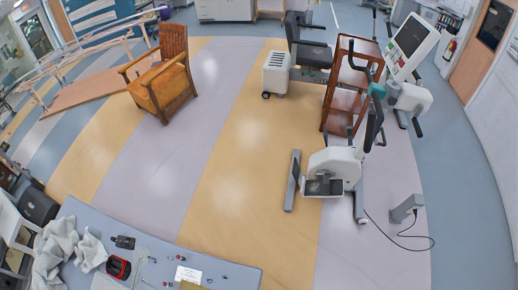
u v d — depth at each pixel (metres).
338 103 1.791
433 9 3.525
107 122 2.224
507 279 0.833
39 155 1.937
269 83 2.175
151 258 0.805
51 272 0.653
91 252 0.787
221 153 1.876
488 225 1.233
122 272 0.757
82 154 1.918
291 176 1.645
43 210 1.236
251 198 1.606
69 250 0.759
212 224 1.479
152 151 1.911
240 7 3.622
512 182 1.233
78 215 0.957
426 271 1.136
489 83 1.667
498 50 1.414
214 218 1.508
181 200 1.598
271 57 2.157
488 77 1.669
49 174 1.742
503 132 1.447
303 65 1.935
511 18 0.988
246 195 1.622
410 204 1.198
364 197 1.570
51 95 2.961
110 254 0.840
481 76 1.875
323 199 1.580
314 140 1.944
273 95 2.364
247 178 1.715
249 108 2.234
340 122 2.032
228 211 1.542
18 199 1.297
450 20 3.609
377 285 1.144
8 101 3.487
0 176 1.291
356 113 1.712
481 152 1.792
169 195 1.624
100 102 2.518
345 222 1.455
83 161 1.855
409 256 1.234
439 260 1.164
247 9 3.637
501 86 1.435
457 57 2.386
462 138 1.940
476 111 1.992
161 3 4.918
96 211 0.985
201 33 3.751
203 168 1.782
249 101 2.307
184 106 2.302
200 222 1.488
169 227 1.457
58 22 3.548
